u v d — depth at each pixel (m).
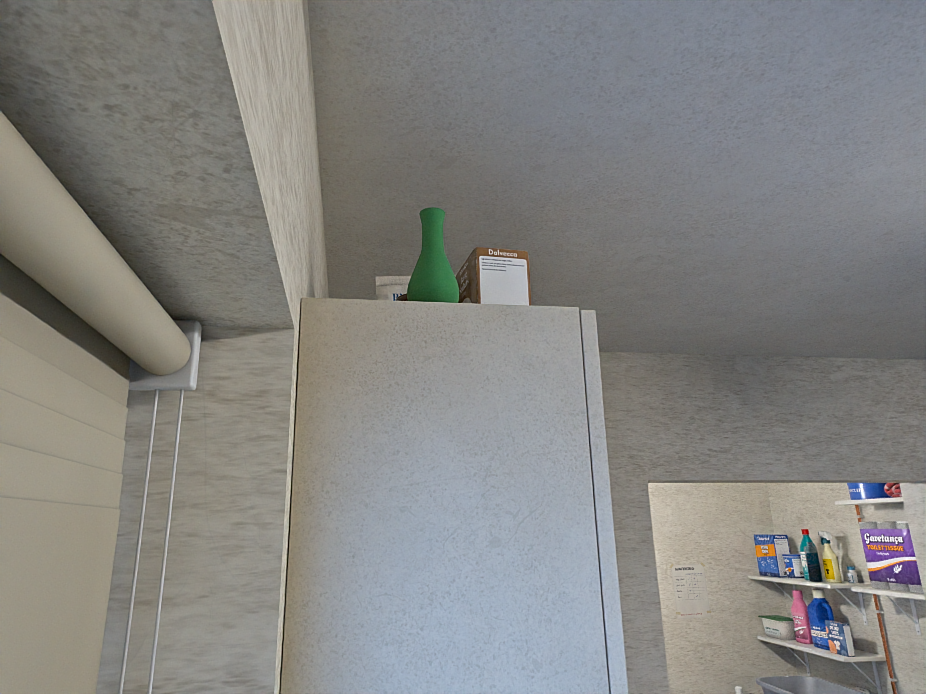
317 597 0.603
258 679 0.534
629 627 1.863
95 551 0.470
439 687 0.600
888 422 2.180
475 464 0.661
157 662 0.526
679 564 3.986
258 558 0.558
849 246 1.334
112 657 0.522
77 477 0.437
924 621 3.096
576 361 0.710
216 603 0.544
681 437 2.046
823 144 0.975
